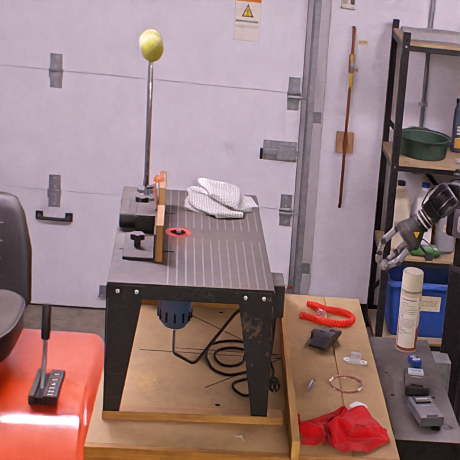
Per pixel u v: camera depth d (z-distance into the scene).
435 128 5.880
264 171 5.783
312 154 5.847
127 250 2.805
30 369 3.733
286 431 2.766
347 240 5.992
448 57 5.787
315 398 2.948
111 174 5.702
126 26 5.512
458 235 3.765
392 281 5.663
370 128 5.843
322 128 5.816
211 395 2.894
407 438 2.915
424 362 3.364
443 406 3.109
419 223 3.352
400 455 2.917
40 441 3.513
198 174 5.750
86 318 5.766
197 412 2.757
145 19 5.513
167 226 3.034
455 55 5.350
